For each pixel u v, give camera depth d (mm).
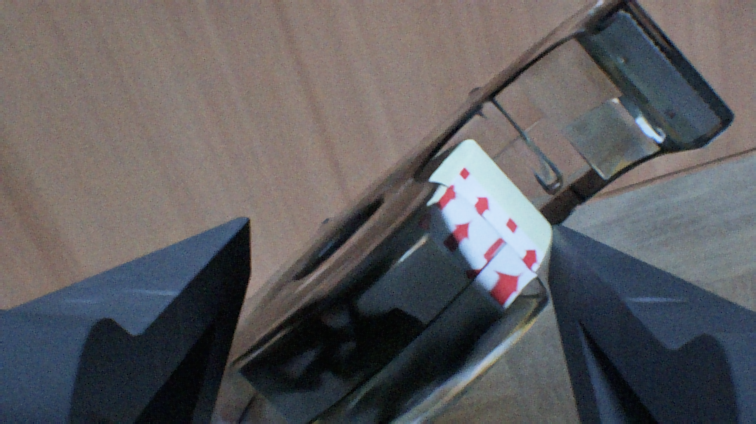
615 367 148
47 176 305
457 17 295
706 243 1382
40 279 324
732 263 1406
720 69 315
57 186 308
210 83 296
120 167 307
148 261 156
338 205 324
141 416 155
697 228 1366
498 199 178
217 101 299
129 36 286
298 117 306
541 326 1423
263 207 321
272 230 326
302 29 291
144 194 313
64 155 302
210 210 319
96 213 314
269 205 321
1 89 289
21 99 291
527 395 1490
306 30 291
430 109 310
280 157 312
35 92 291
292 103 303
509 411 1502
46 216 313
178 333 145
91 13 281
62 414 109
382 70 301
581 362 165
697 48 310
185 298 147
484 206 175
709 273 1410
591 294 159
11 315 115
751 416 109
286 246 330
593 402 159
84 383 112
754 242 1391
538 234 181
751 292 1439
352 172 318
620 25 169
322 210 324
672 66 170
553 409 1511
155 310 137
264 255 330
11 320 114
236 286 176
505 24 298
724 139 329
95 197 311
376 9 291
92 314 135
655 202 1334
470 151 183
